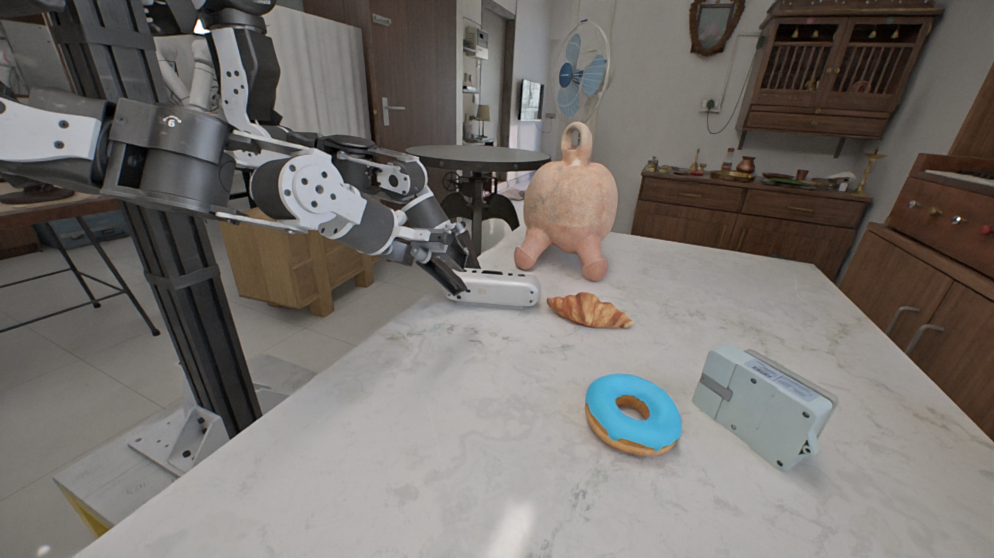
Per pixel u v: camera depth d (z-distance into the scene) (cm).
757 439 35.9
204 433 60.2
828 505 31.4
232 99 51.0
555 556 26.8
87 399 129.2
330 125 231.4
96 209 128.0
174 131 26.8
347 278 200.5
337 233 34.4
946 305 74.5
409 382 43.0
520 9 451.9
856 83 189.8
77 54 37.8
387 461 33.3
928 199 88.2
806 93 181.5
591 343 52.4
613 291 68.3
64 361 146.5
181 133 26.9
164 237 46.1
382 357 47.0
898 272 91.2
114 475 55.8
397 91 226.2
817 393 33.2
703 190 202.4
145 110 26.7
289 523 27.8
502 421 38.4
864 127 177.5
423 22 232.7
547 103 609.7
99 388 134.4
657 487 32.3
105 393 132.3
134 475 56.1
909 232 92.4
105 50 38.3
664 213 215.1
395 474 32.1
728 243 209.0
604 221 70.5
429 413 38.8
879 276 98.3
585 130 68.2
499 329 54.5
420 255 37.7
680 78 224.4
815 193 182.9
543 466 33.7
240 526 27.4
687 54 218.7
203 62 208.8
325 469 32.2
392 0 206.6
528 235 74.0
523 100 496.2
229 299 199.4
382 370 44.7
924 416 41.9
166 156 27.0
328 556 25.9
